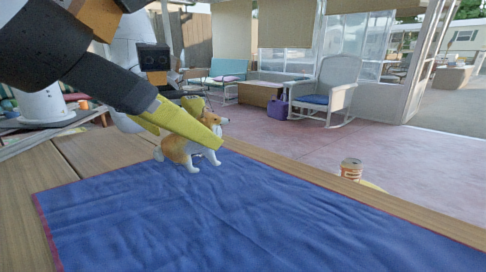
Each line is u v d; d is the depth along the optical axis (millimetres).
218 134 249
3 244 300
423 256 281
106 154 539
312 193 397
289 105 3407
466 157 2452
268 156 531
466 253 287
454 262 275
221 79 4526
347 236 308
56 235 310
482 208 1695
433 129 3265
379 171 2170
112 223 329
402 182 1997
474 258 281
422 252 286
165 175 450
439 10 2837
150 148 571
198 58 6002
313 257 277
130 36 443
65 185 419
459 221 338
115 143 600
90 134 660
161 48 349
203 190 404
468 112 4092
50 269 266
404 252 285
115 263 270
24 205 370
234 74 4478
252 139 2903
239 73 4524
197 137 206
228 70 5009
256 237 305
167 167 480
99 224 328
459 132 3154
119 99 129
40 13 123
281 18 4054
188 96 371
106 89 130
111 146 582
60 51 130
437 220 339
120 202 373
